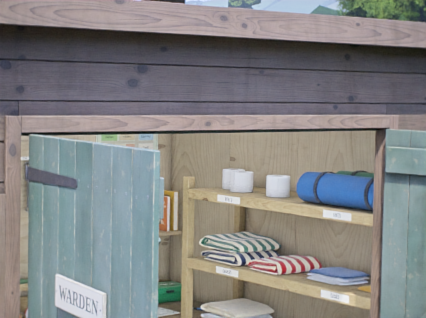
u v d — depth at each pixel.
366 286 4.750
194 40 3.570
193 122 3.566
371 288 4.268
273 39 3.604
